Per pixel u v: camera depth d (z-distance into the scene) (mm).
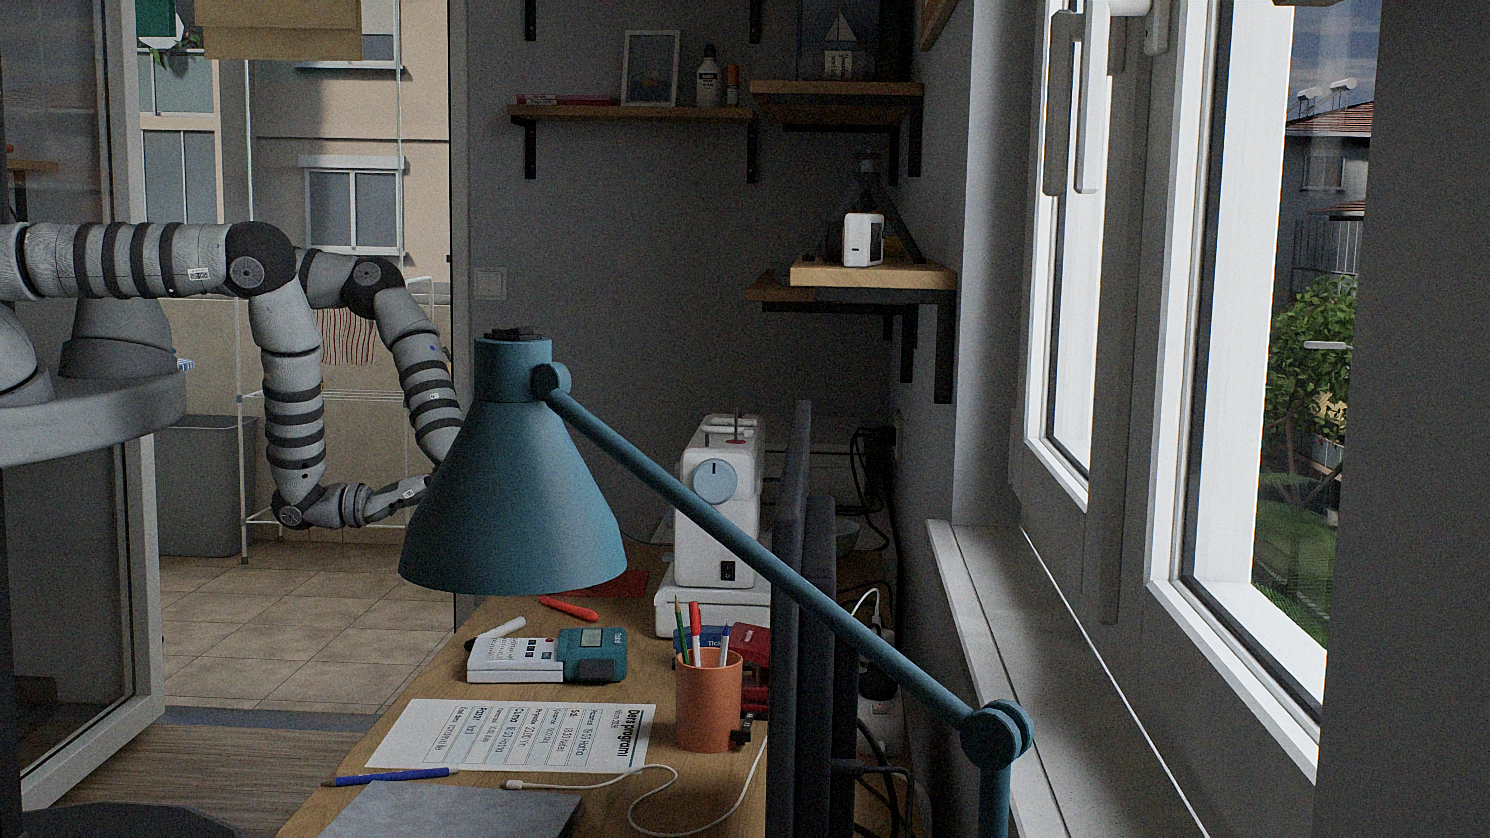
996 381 1608
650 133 3272
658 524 3009
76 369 2168
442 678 1765
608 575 779
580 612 2026
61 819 2419
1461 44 339
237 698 3764
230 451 5180
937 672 1770
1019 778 902
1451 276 341
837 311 2448
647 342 3345
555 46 3257
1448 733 335
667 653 1883
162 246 1792
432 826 1302
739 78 3240
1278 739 644
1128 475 974
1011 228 1582
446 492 767
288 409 1905
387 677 3954
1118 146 1041
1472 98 333
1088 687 1079
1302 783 608
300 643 4243
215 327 5416
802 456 1073
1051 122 1039
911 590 2320
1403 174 371
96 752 3197
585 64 3258
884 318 3273
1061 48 1030
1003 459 1621
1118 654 1077
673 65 3138
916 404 2332
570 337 3355
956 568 1434
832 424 3166
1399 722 364
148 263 1791
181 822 2417
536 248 3329
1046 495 1328
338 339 5057
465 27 3294
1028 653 1160
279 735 3509
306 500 1982
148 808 2470
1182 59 868
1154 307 911
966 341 1604
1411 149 367
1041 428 1487
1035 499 1396
